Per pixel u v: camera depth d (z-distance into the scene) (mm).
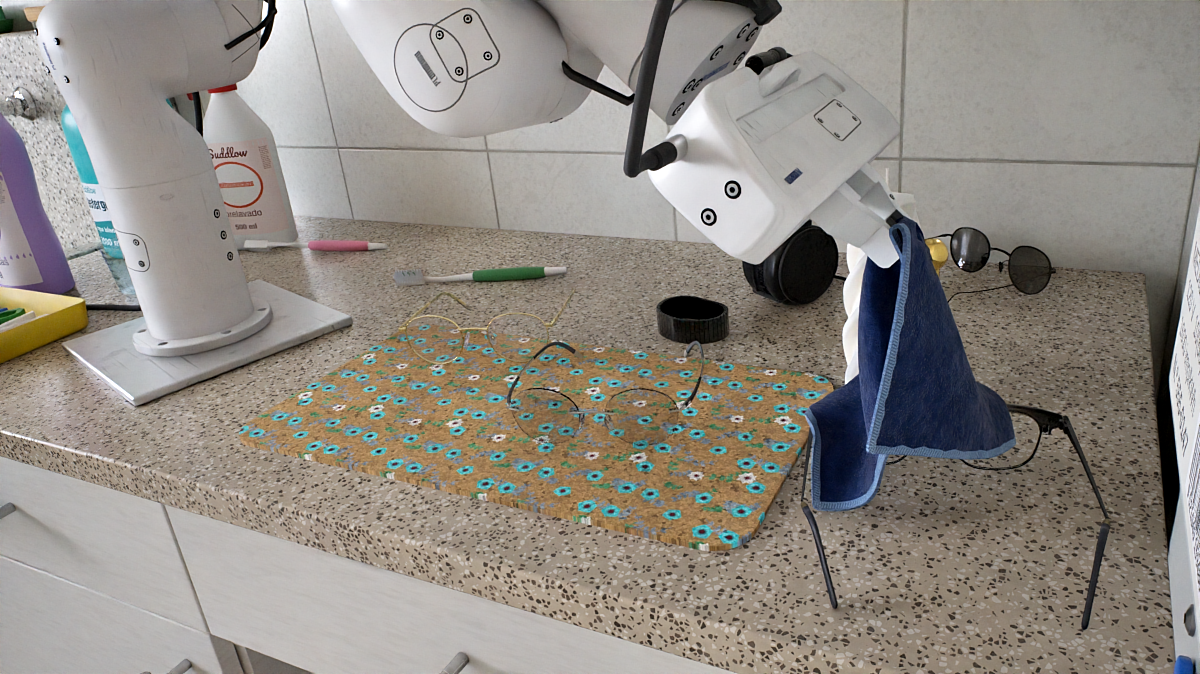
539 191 1075
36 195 1001
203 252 796
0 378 815
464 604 557
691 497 536
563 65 488
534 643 541
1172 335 790
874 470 488
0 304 991
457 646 579
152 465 639
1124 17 737
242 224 1118
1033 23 768
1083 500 506
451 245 1074
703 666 482
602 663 519
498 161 1084
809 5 846
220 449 652
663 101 453
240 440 662
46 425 716
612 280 910
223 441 663
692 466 568
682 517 518
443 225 1161
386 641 615
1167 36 729
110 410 731
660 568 483
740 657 441
